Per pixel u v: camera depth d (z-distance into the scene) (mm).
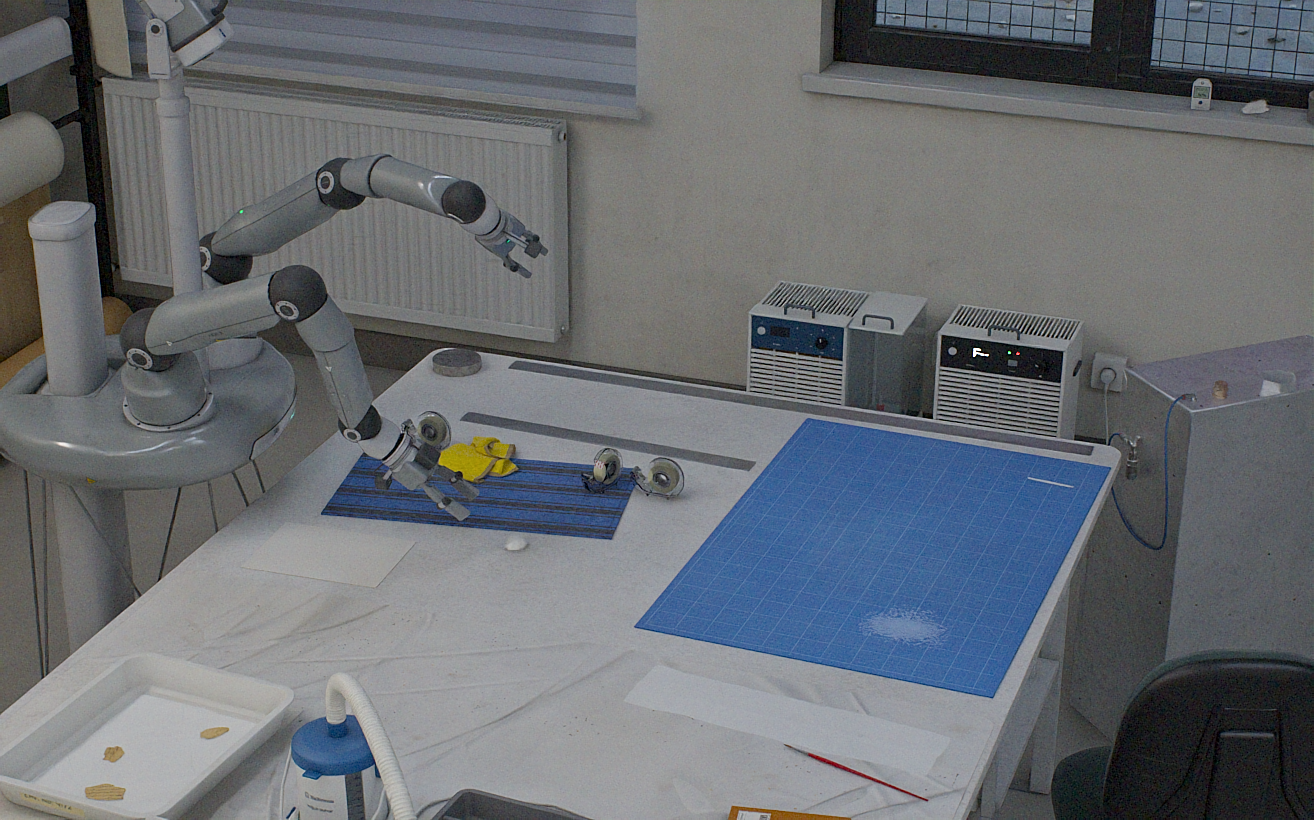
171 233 4097
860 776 3443
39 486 5996
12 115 6271
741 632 3826
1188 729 3551
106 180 6822
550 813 3271
